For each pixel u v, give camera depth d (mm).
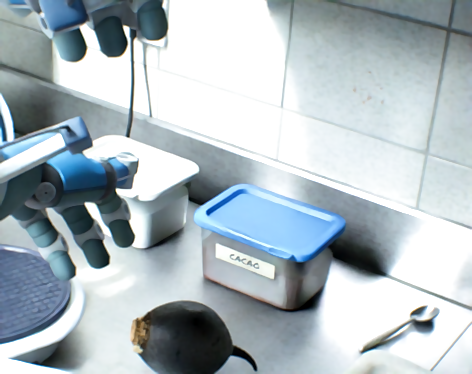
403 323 1084
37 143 792
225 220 1123
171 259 1192
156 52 1301
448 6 1040
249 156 1254
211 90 1270
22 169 678
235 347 982
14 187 731
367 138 1157
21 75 1455
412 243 1155
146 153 1272
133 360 1004
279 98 1211
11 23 1449
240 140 1271
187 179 1211
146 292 1121
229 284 1136
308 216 1147
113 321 1064
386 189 1166
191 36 1257
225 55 1236
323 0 1126
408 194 1151
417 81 1092
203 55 1256
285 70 1193
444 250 1133
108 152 1268
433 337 1082
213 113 1281
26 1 609
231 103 1258
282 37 1176
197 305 959
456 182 1109
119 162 888
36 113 1463
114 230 950
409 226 1149
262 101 1230
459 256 1124
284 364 1017
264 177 1251
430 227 1133
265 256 1125
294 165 1234
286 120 1216
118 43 740
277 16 1170
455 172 1105
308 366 1016
